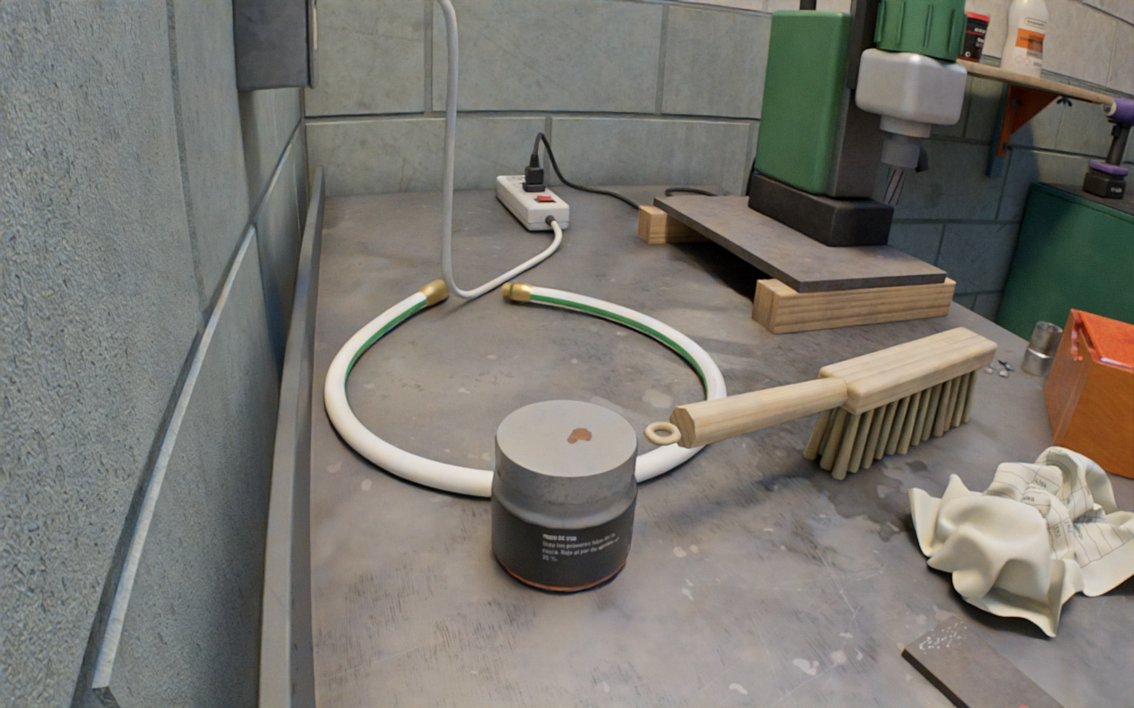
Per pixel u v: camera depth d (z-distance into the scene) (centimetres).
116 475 15.5
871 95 60.9
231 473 30.1
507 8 99.1
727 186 125.5
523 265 72.2
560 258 77.3
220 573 25.0
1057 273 147.7
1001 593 30.9
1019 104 135.0
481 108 104.8
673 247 83.7
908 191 140.8
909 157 61.8
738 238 70.5
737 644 28.7
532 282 69.6
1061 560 28.7
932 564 32.6
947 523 33.1
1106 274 134.3
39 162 12.0
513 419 32.4
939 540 33.7
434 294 61.6
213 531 25.0
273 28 37.7
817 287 60.0
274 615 22.5
